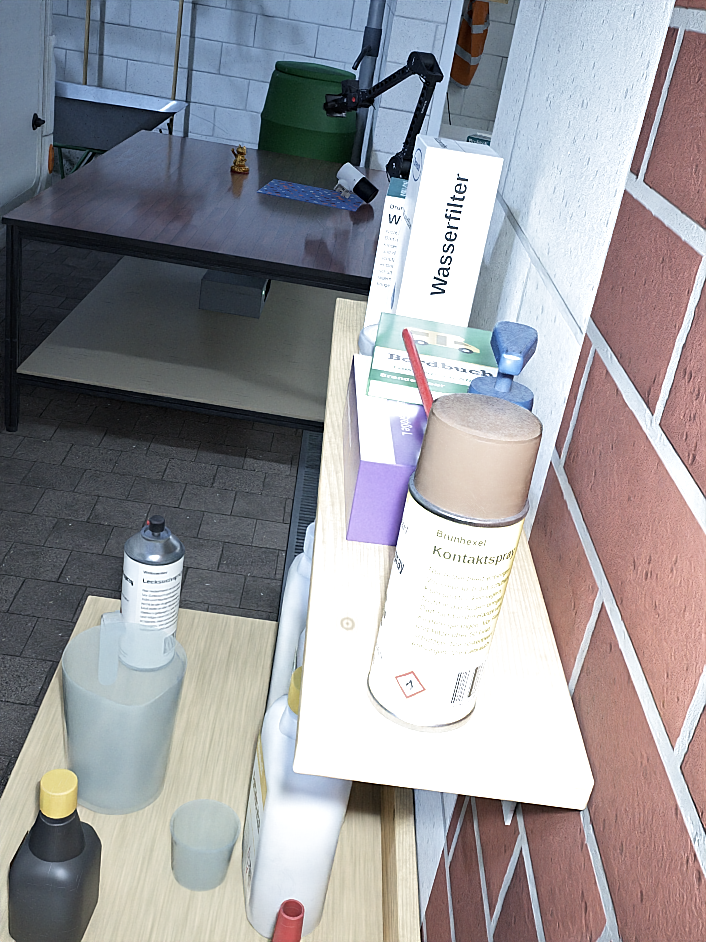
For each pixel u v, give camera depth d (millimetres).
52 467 3253
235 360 3698
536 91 852
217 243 3203
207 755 1036
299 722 461
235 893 890
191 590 2766
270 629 1245
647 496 448
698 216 436
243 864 890
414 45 4628
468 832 697
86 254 5355
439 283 837
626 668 442
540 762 460
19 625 2513
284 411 3359
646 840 392
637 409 479
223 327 3992
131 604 1101
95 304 3996
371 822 990
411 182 841
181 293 4285
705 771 350
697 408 406
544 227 743
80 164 6228
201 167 4219
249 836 860
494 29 6470
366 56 5370
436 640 444
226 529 3082
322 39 6512
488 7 6357
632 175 542
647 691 414
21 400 3655
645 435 462
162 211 3456
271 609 2747
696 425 405
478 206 811
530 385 713
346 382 838
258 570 2909
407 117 4770
